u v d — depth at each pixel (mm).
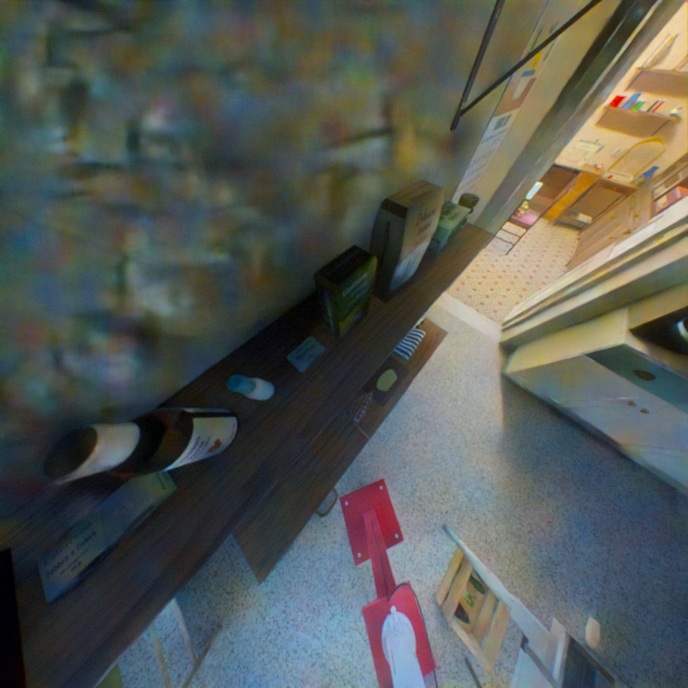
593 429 1384
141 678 865
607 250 1328
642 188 2263
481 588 1019
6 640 134
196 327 207
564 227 3178
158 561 163
